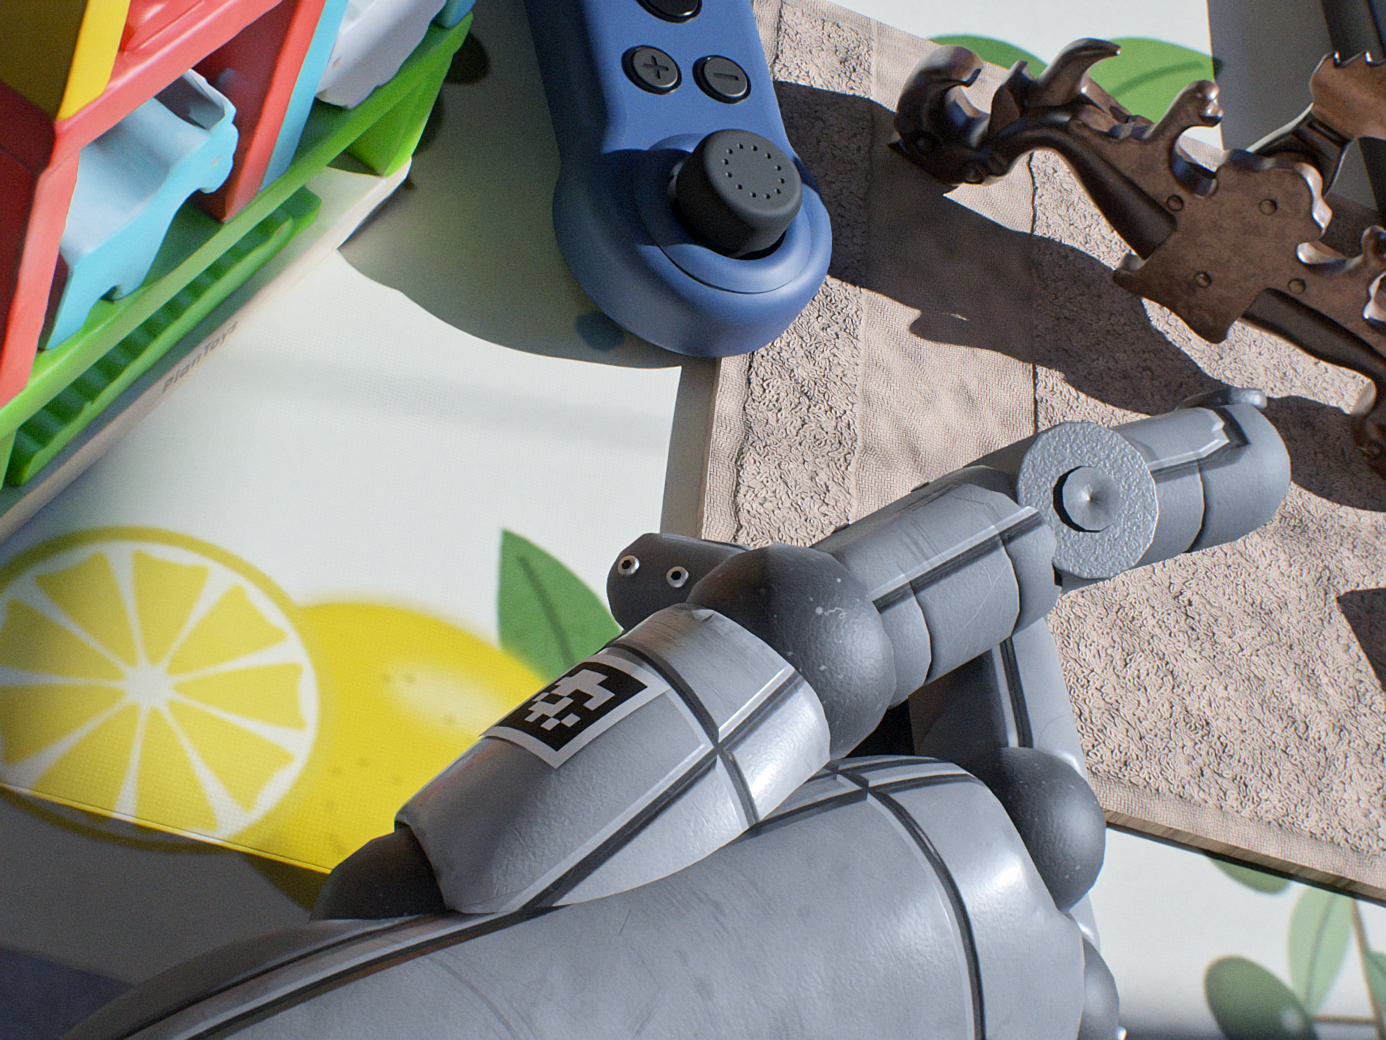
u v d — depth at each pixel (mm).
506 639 432
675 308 468
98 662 397
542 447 461
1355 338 525
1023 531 236
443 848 206
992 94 574
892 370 505
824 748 221
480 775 211
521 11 532
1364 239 508
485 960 197
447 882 204
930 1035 211
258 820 391
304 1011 192
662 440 474
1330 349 529
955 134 539
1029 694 239
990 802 220
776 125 499
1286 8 656
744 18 511
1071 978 224
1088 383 527
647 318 472
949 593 231
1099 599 489
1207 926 457
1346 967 464
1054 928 221
